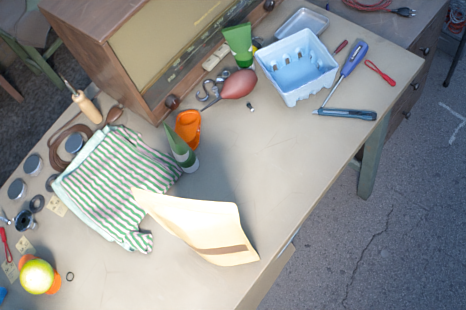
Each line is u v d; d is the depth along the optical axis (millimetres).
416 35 1103
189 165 805
